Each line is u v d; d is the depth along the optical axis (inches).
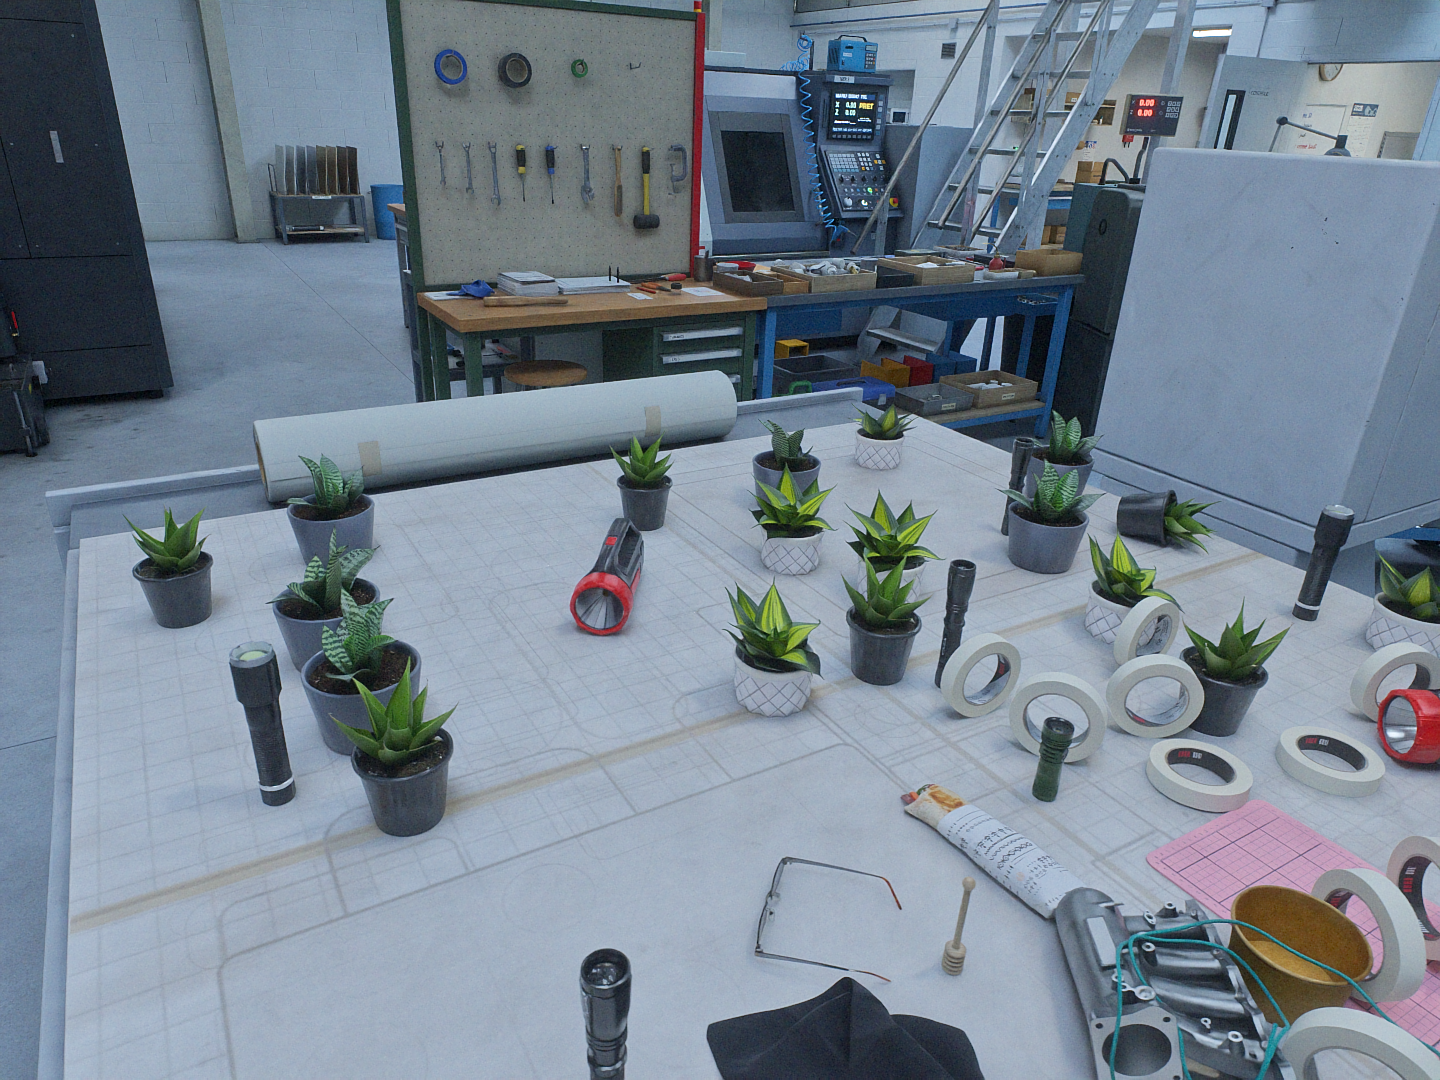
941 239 265.56
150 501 77.53
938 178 257.10
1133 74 476.04
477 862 40.16
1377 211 71.51
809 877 40.06
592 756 46.96
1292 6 311.63
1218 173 81.26
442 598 61.33
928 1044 32.03
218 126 414.52
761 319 157.04
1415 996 35.49
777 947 36.64
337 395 212.83
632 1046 32.55
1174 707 50.09
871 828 42.97
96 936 35.94
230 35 405.08
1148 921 36.04
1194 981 34.23
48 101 176.92
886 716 51.06
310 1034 32.52
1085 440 79.49
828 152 251.45
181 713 48.99
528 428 84.60
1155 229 87.16
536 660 54.91
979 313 193.43
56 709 101.96
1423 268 70.42
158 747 46.39
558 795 44.24
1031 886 38.35
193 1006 33.34
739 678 50.60
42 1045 32.87
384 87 441.58
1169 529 71.89
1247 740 50.25
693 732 49.11
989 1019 34.04
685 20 151.75
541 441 85.49
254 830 41.41
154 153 407.13
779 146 258.80
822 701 52.14
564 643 56.76
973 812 42.40
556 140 148.61
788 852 41.38
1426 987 35.88
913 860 41.21
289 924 36.79
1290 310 78.23
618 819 42.90
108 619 57.38
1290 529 81.53
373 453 78.26
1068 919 35.76
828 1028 32.77
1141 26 227.16
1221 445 85.50
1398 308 71.49
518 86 139.98
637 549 62.86
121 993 33.72
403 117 136.06
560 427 85.99
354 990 34.18
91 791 43.32
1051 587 66.02
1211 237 82.80
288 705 49.98
